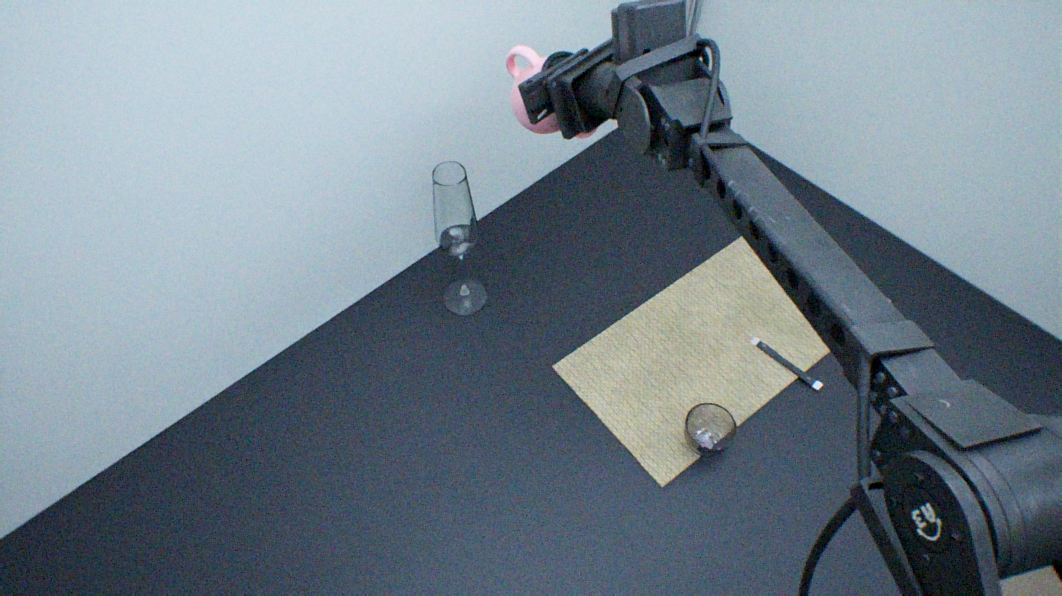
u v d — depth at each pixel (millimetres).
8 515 901
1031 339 1061
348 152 914
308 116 837
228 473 962
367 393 1027
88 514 933
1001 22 884
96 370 854
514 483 948
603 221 1204
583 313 1099
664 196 1234
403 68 891
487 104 1042
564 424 995
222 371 1007
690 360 1045
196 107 734
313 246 977
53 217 702
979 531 322
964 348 1054
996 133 963
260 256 921
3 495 875
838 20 1043
